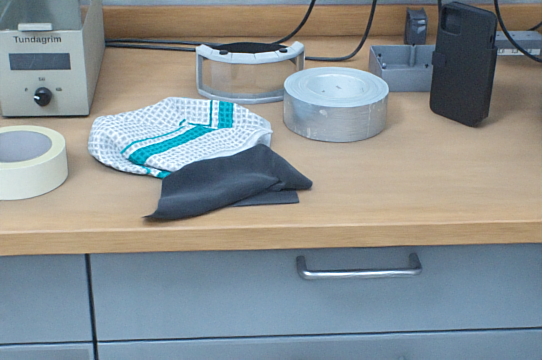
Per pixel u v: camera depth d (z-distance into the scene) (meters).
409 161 1.094
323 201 1.006
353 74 1.204
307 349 1.095
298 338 1.086
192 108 1.150
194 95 1.257
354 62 1.378
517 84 1.313
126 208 0.985
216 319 1.064
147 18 1.443
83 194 1.010
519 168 1.084
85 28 1.158
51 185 1.012
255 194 1.014
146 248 0.961
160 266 1.023
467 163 1.092
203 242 0.962
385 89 1.162
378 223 0.968
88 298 1.037
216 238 0.961
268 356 1.096
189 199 0.974
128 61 1.365
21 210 0.977
